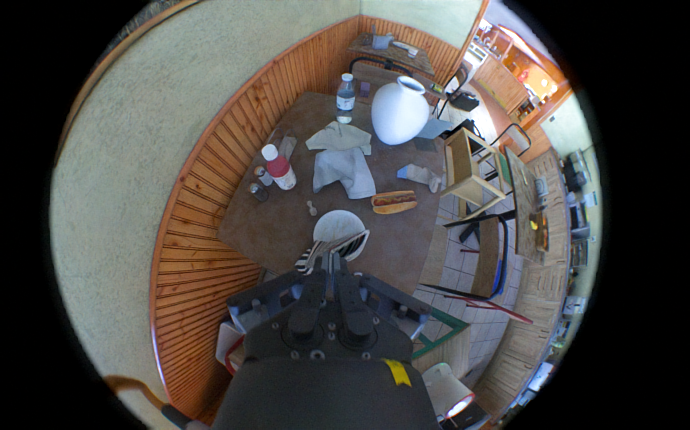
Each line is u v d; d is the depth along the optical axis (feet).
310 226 1.577
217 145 1.291
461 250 3.663
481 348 2.715
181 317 1.176
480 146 3.539
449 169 2.487
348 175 1.598
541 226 1.189
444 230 2.424
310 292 0.283
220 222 1.756
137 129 0.423
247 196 1.669
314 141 1.775
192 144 0.989
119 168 0.383
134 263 0.607
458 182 2.067
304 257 1.473
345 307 0.245
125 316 0.384
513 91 3.394
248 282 3.038
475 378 2.223
